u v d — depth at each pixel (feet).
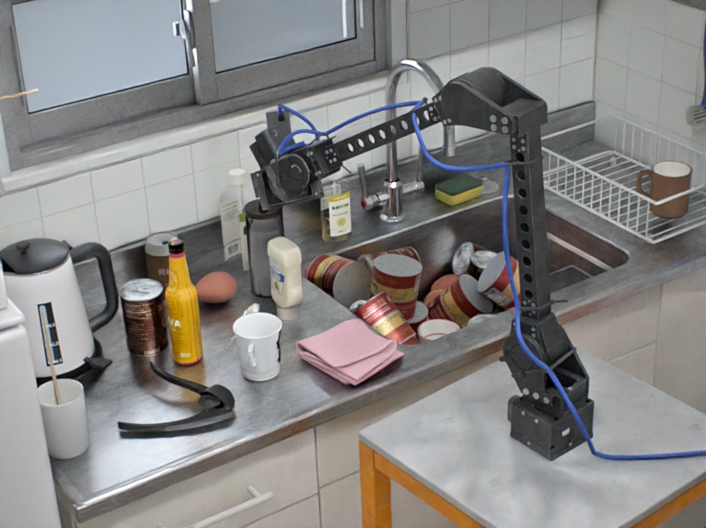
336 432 7.604
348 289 8.691
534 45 9.796
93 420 7.370
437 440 6.990
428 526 8.352
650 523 6.533
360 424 7.688
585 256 9.225
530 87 9.931
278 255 8.010
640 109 9.949
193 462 7.025
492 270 8.945
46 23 7.878
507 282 8.819
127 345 7.960
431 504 6.765
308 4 8.713
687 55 9.396
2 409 6.140
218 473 7.218
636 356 8.883
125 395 7.573
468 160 9.798
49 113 8.074
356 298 8.739
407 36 9.121
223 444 7.126
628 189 8.904
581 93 10.252
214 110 8.565
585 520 6.392
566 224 9.317
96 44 8.106
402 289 8.527
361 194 9.354
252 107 8.708
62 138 8.206
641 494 6.548
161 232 8.406
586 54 10.126
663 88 9.686
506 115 6.224
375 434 7.055
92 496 6.777
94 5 8.004
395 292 8.531
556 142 10.237
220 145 8.604
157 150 8.378
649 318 8.816
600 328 8.572
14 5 7.729
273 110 8.702
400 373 7.665
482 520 6.449
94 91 8.215
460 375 8.003
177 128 8.443
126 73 8.291
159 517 7.102
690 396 9.401
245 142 8.703
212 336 8.098
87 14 8.000
